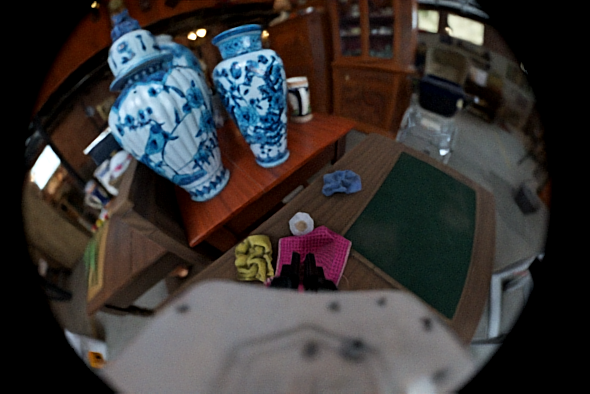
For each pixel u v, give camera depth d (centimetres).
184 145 26.9
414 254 22.4
